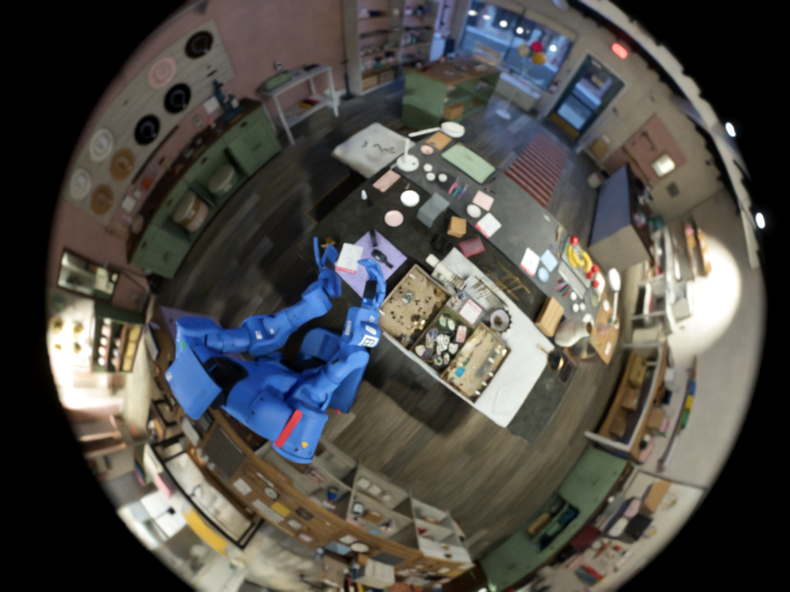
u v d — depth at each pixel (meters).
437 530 1.128
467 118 2.633
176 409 0.721
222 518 0.983
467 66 1.708
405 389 1.781
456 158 1.254
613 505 0.669
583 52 1.054
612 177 2.243
